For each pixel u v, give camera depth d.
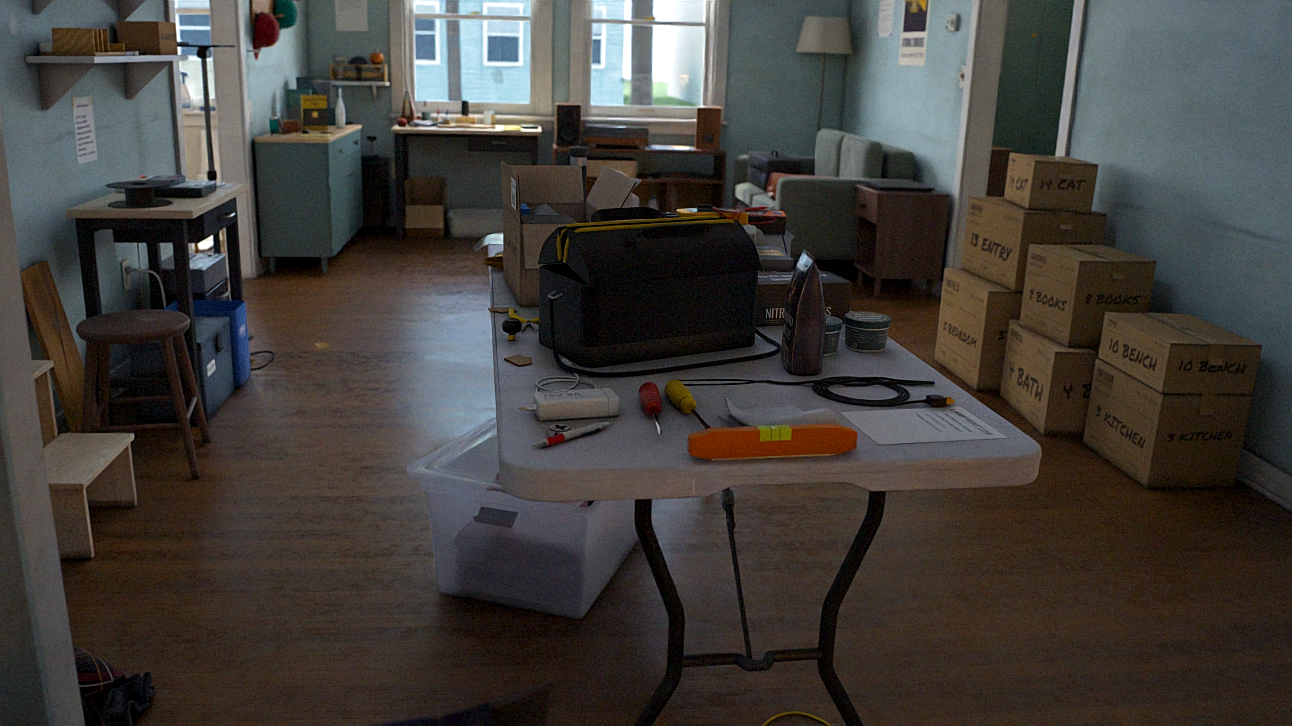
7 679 0.857
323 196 5.864
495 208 7.696
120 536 2.739
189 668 2.168
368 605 2.448
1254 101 3.310
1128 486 3.284
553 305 1.842
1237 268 3.404
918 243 5.746
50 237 3.309
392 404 3.837
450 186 7.618
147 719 1.995
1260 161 3.286
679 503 3.068
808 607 2.504
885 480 1.410
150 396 3.313
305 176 5.823
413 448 3.423
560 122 7.229
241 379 3.967
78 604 2.396
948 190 5.811
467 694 2.121
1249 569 2.745
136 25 3.757
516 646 2.301
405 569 2.625
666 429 1.494
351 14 7.219
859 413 1.585
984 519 3.017
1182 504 3.156
